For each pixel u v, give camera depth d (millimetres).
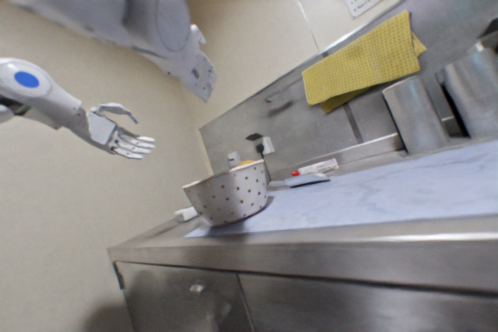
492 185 203
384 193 285
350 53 629
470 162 292
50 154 649
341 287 213
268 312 280
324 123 779
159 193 921
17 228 541
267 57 890
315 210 315
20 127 612
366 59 608
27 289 521
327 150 786
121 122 884
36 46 716
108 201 740
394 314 186
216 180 378
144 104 1017
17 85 286
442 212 185
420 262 157
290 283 251
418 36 587
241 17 944
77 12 133
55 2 124
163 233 589
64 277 583
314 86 717
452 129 560
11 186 557
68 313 566
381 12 629
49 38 759
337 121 750
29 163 602
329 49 734
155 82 1128
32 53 699
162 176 964
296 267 226
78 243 633
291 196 480
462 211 175
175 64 257
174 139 1104
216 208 390
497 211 159
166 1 187
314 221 270
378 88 661
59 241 599
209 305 365
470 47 530
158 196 912
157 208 889
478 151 331
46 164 633
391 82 639
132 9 181
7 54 643
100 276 650
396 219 201
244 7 927
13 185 561
